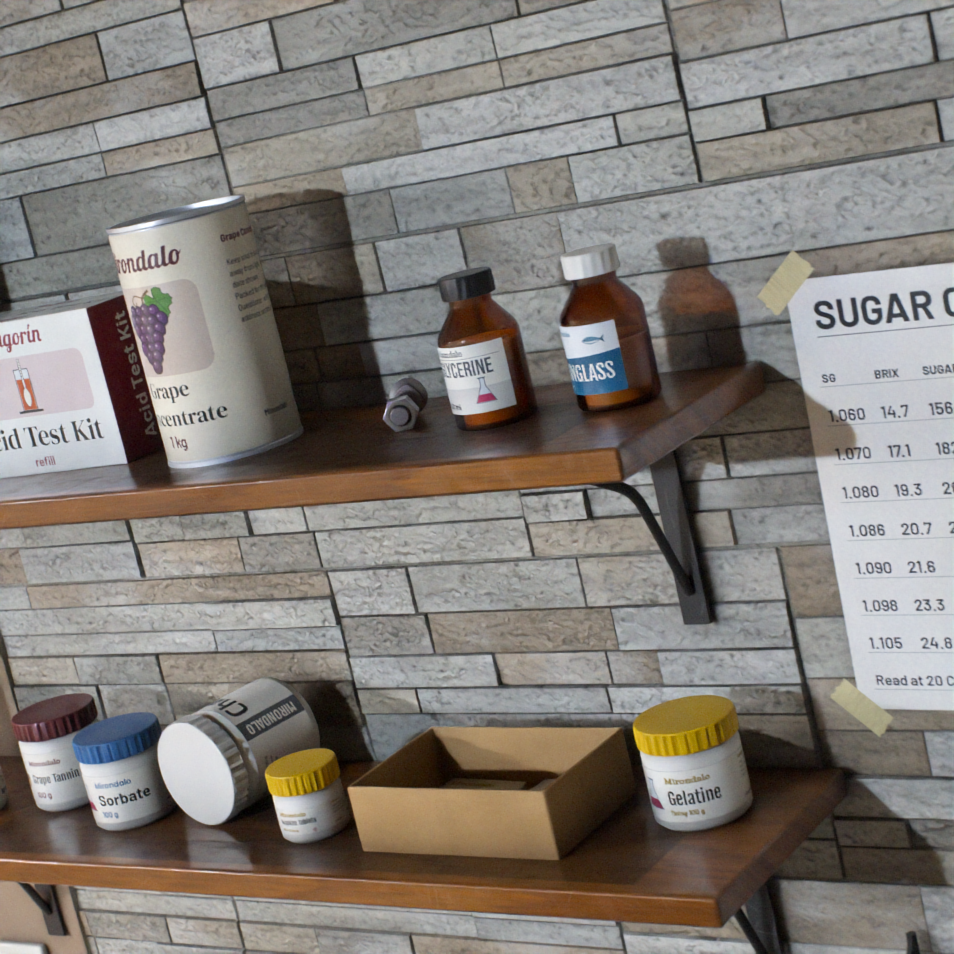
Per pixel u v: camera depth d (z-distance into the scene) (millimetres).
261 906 1841
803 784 1451
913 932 1471
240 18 1559
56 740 1747
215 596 1756
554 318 1492
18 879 1681
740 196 1382
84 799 1758
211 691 1793
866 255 1348
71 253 1727
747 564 1466
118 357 1590
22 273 1764
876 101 1313
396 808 1488
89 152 1684
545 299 1491
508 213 1487
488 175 1487
